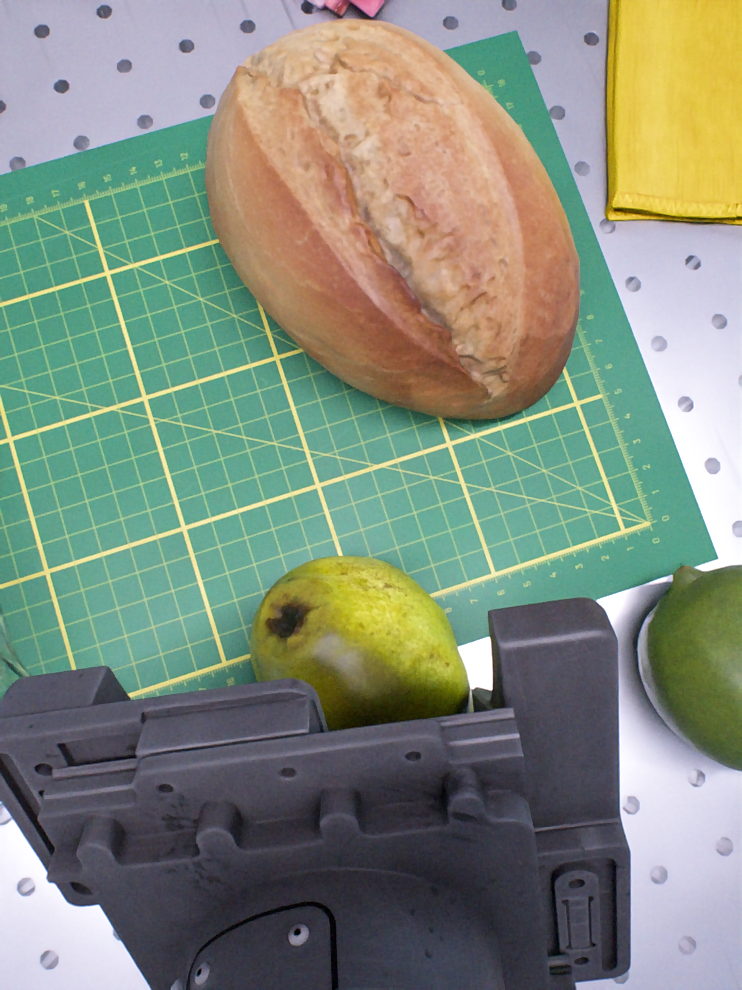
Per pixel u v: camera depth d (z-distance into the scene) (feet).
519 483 0.991
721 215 1.030
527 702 0.489
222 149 0.822
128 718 0.462
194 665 0.950
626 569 0.982
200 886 0.452
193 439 0.986
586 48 1.083
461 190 0.770
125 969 0.912
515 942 0.489
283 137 0.779
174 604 0.959
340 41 0.807
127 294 1.007
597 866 0.554
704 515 1.004
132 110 1.050
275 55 0.819
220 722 0.455
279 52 0.817
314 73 0.795
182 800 0.440
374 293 0.779
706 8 1.066
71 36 1.061
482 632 0.966
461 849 0.439
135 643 0.951
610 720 0.499
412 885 0.447
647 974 0.930
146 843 0.452
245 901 0.446
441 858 0.443
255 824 0.450
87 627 0.952
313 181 0.772
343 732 0.429
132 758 0.468
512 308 0.812
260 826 0.449
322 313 0.812
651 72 1.039
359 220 0.773
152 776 0.429
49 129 1.043
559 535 0.985
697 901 0.942
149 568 0.963
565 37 1.085
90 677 0.502
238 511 0.976
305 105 0.791
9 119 1.043
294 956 0.408
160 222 1.021
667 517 0.992
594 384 1.011
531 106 1.059
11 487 0.971
